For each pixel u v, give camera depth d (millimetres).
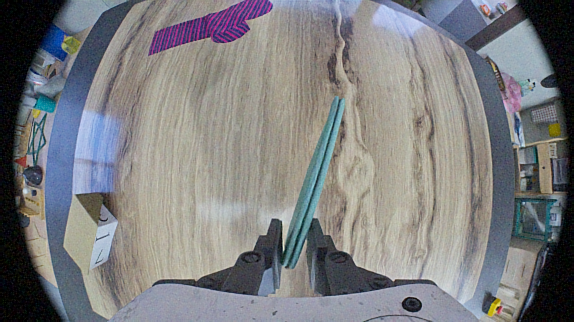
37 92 222
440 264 299
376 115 314
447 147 330
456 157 332
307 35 319
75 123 241
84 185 232
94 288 200
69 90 242
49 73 328
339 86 312
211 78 289
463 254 310
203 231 261
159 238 249
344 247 282
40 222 264
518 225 853
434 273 295
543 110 635
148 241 245
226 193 272
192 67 287
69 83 243
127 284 223
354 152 300
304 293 266
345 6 346
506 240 351
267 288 69
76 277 192
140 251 240
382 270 284
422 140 321
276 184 282
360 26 340
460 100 359
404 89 330
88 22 373
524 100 776
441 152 326
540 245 548
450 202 317
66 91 240
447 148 330
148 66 277
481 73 414
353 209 290
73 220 159
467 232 318
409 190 306
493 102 404
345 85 313
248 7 313
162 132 269
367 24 344
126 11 287
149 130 267
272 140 288
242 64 297
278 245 84
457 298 296
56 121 228
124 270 227
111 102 260
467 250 313
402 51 346
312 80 307
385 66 332
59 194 214
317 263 73
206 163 273
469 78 385
